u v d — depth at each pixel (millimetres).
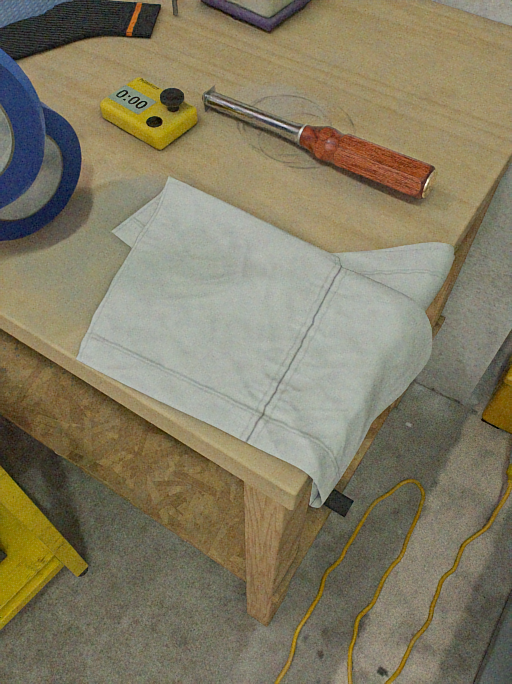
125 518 1227
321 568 1177
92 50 710
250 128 637
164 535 1210
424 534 1212
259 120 616
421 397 1375
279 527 615
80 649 1101
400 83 679
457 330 1192
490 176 600
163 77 683
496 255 1009
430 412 1355
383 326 494
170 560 1184
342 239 556
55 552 1010
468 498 1251
